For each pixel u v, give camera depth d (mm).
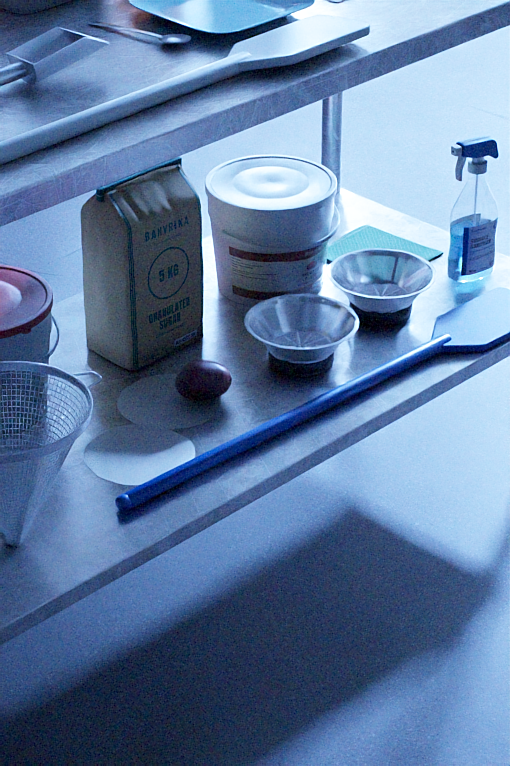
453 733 2690
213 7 2689
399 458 3312
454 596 2968
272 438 2870
